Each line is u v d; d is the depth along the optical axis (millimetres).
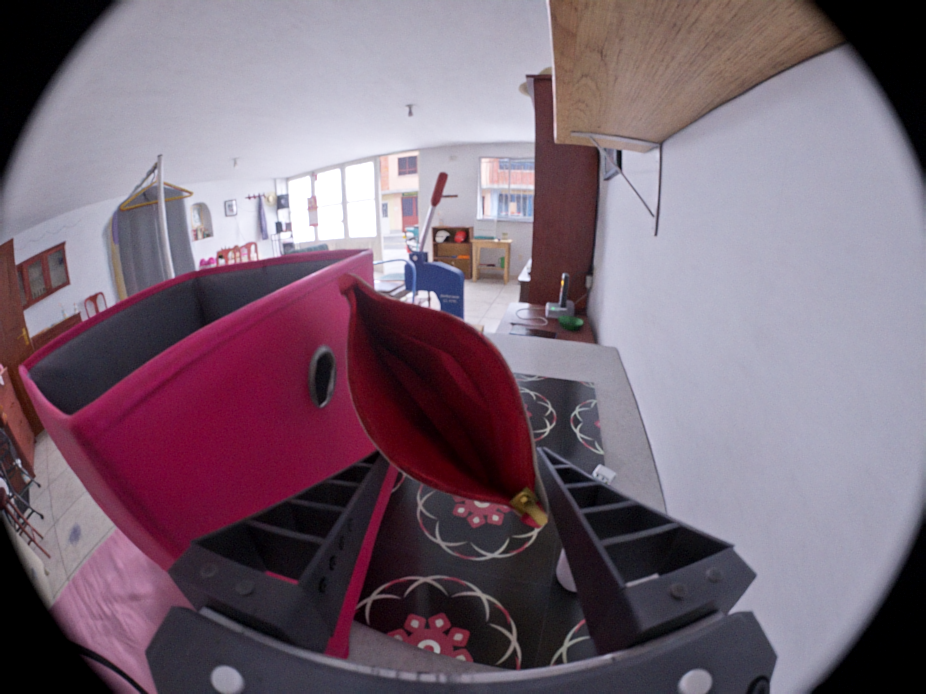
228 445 88
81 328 117
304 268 277
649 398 441
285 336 130
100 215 1747
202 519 67
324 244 3557
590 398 514
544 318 1143
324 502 90
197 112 1253
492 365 118
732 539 147
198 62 682
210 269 277
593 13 106
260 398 111
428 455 139
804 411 108
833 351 86
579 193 1131
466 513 310
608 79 208
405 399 181
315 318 161
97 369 137
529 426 109
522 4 800
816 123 56
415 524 295
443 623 192
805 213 102
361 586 208
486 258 4972
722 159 205
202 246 3860
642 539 60
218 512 76
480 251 4949
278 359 124
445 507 318
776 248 145
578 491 91
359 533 81
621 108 277
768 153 126
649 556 61
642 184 517
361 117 2563
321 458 169
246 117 1759
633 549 60
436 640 175
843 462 61
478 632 183
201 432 75
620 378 579
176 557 54
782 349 142
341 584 61
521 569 243
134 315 188
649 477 338
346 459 209
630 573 62
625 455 383
